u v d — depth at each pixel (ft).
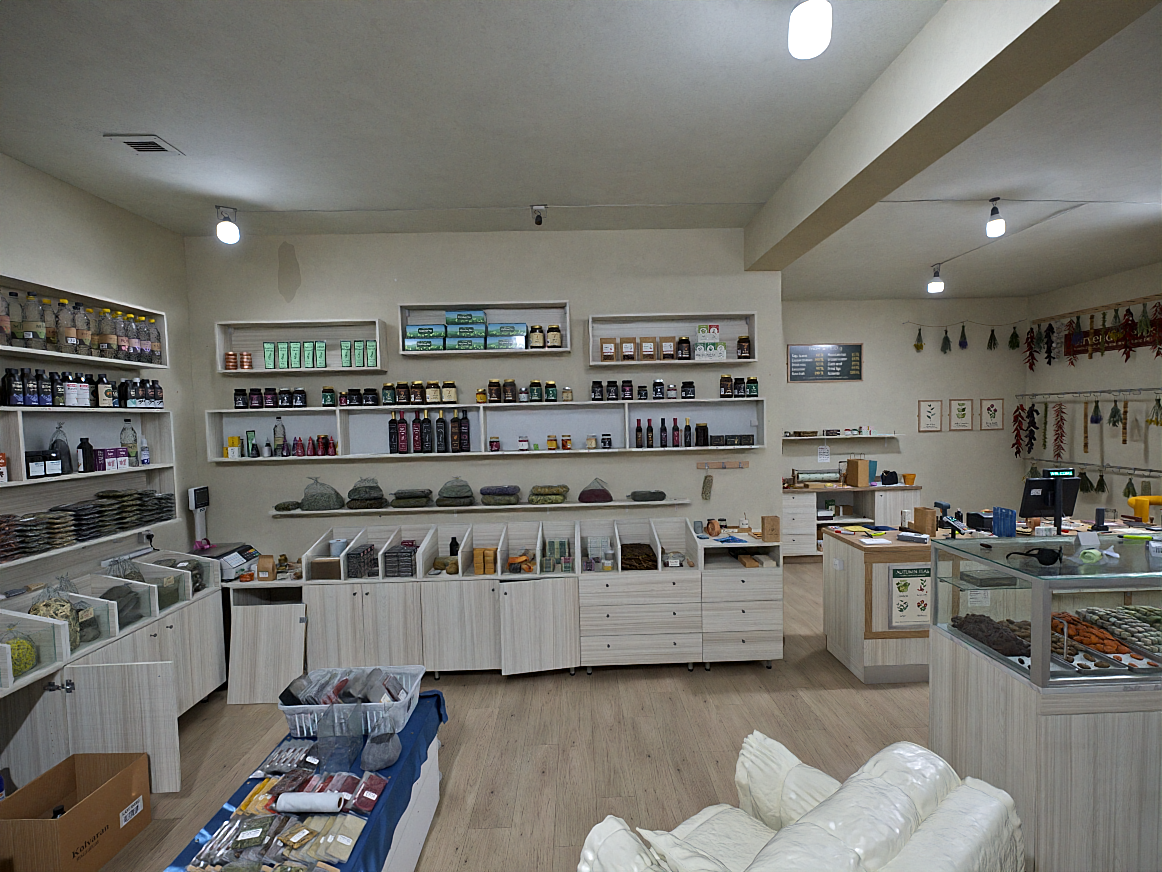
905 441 22.559
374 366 12.688
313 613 11.887
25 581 8.949
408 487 13.310
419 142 8.779
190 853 5.454
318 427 13.160
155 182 10.001
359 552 12.063
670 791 8.529
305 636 11.973
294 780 6.264
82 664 8.406
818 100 7.852
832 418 22.437
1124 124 8.729
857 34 6.489
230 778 9.089
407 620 11.945
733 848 5.621
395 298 13.082
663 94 7.616
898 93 6.905
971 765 7.400
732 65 7.015
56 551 8.810
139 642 9.502
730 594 12.096
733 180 10.495
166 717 8.196
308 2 5.797
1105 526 12.334
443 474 13.315
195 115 7.865
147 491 10.774
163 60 6.664
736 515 13.544
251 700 11.487
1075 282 19.965
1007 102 6.155
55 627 8.068
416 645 11.977
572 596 11.985
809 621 15.272
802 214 9.849
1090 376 19.754
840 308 22.225
